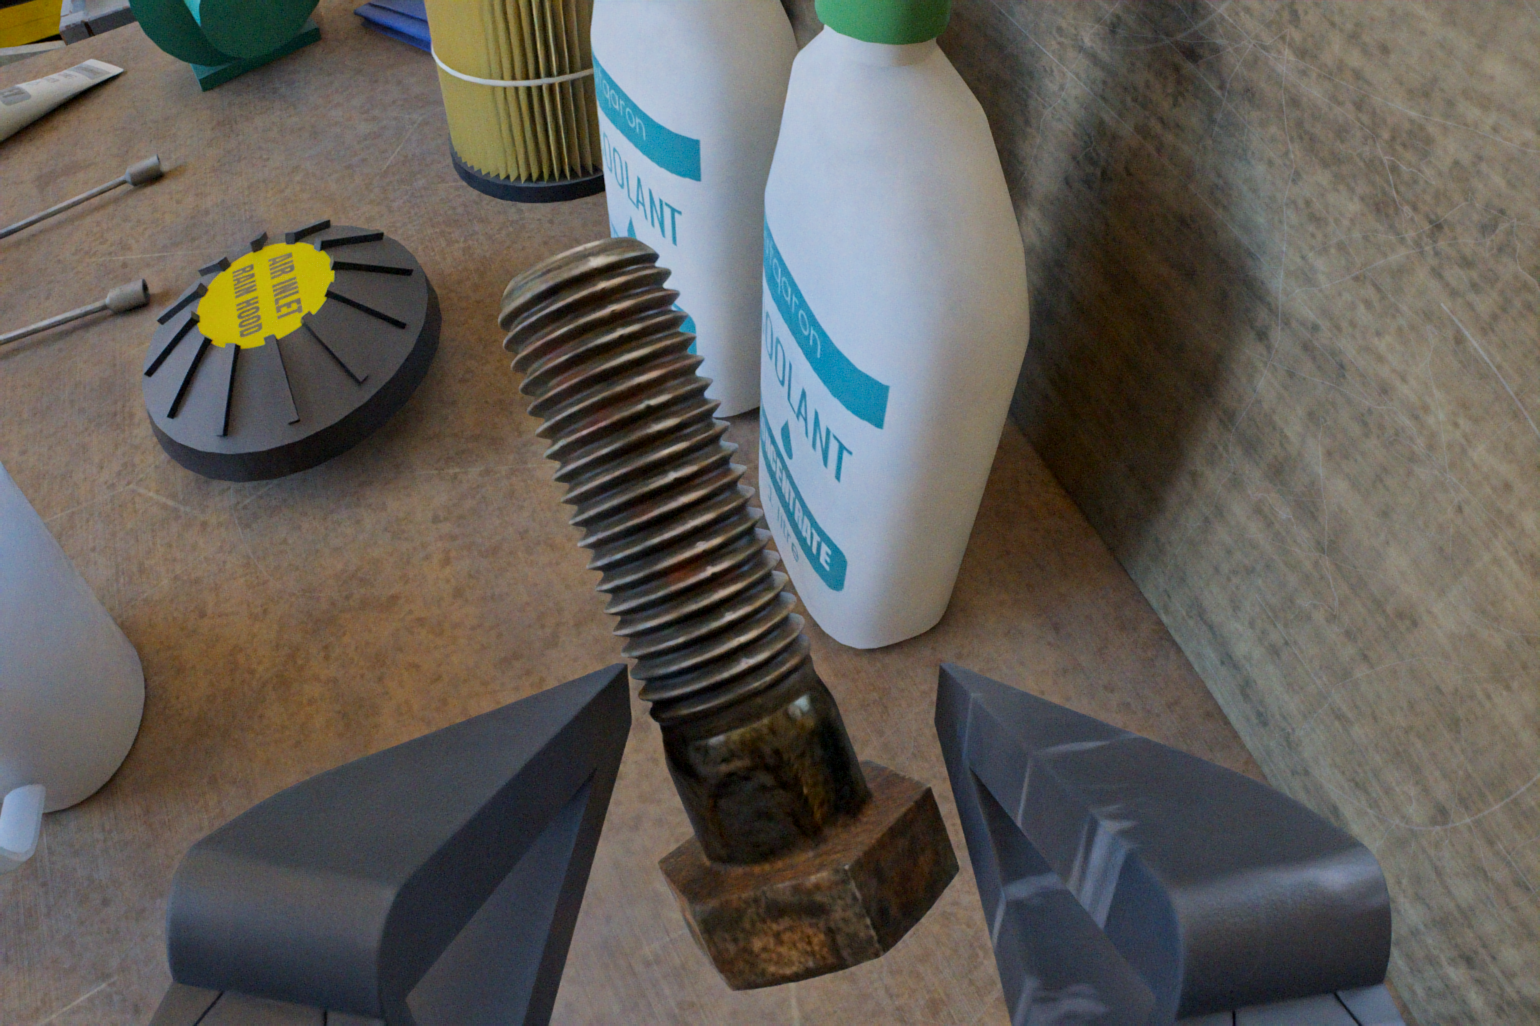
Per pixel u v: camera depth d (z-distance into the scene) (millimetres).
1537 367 205
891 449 301
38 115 633
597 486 123
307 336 413
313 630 404
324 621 406
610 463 124
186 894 68
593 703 125
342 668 394
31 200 582
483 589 418
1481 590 243
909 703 393
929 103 259
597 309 121
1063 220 379
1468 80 194
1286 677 343
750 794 125
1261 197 279
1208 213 304
